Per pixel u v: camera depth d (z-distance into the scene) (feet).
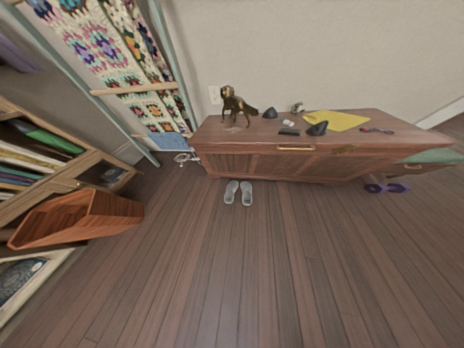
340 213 2.146
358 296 1.428
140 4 1.348
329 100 2.057
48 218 1.693
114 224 1.849
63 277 1.850
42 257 1.801
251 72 1.819
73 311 1.568
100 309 1.559
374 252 1.708
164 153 4.220
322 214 2.163
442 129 3.667
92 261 1.972
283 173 2.315
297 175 2.321
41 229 1.568
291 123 1.686
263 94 2.100
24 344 1.409
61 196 1.752
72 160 2.079
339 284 1.514
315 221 2.088
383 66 1.575
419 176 2.543
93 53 1.444
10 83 1.783
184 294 1.584
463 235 1.751
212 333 1.336
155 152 4.328
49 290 1.751
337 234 1.913
